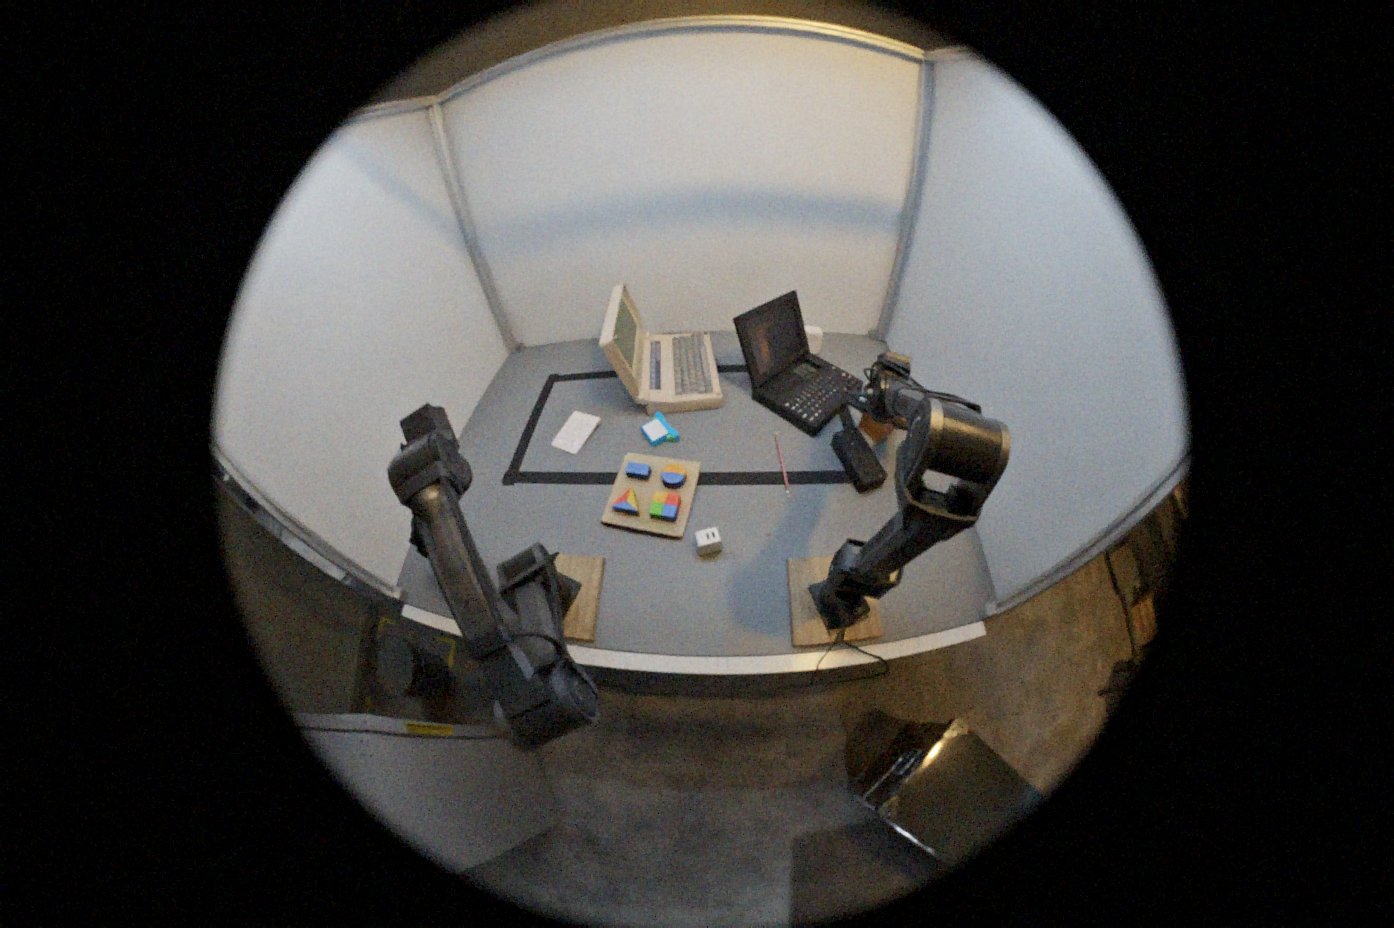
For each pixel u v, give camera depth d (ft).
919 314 2.703
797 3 1.698
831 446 2.589
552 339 3.774
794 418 2.692
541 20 1.736
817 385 2.865
